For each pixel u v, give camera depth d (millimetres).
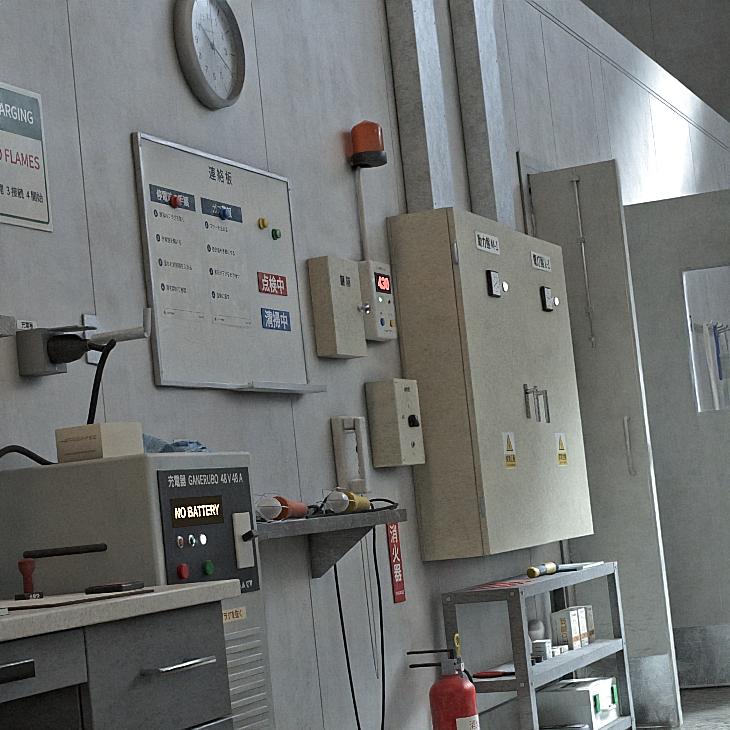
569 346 6374
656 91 9231
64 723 2499
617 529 6632
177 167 4154
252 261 4465
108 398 3759
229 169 4409
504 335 5621
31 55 3648
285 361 4571
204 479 3226
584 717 5902
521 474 5602
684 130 9779
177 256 4097
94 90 3867
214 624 2845
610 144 8159
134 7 4084
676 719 6517
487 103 6184
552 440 6032
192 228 4184
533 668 5498
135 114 4025
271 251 4577
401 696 5037
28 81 3625
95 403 3436
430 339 5328
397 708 4999
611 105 8273
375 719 4847
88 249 3760
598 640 6251
